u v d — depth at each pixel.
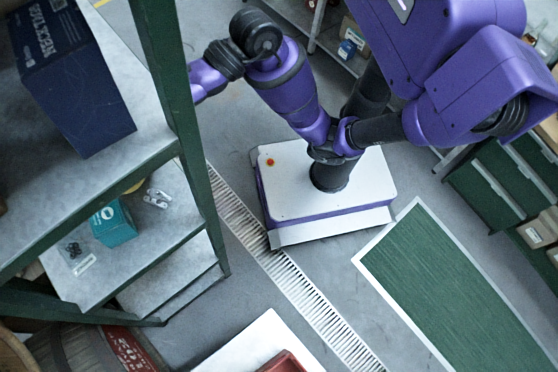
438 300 1.774
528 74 0.433
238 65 0.626
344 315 1.734
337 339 1.686
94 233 0.717
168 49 0.335
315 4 2.226
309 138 0.923
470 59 0.505
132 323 1.159
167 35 0.318
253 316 1.714
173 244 0.829
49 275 0.778
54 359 0.971
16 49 0.315
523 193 1.522
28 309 0.534
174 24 0.313
